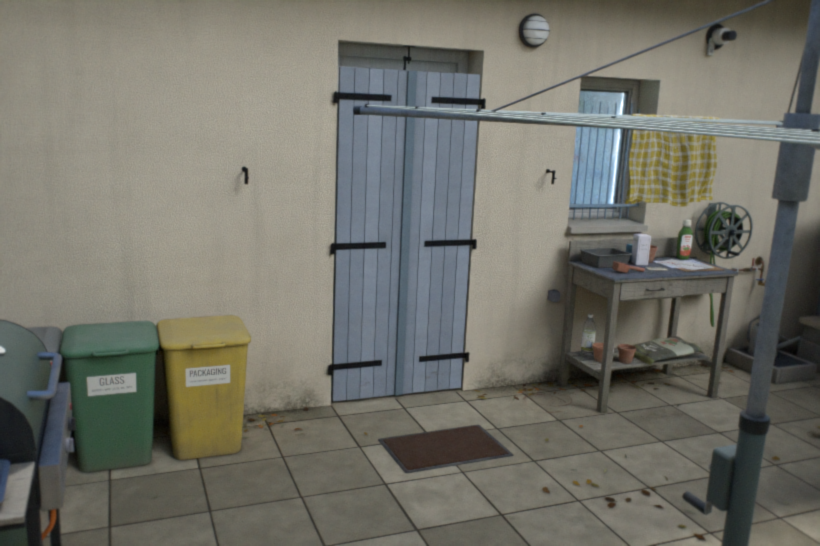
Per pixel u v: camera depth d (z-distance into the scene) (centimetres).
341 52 422.6
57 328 368.4
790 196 164.0
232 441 380.4
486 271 466.1
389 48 432.1
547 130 459.5
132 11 362.1
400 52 435.0
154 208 386.2
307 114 403.9
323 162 413.0
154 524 318.4
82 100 362.9
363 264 435.9
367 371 451.9
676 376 523.0
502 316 477.8
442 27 420.5
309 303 428.5
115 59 364.1
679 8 474.3
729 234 504.8
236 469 367.4
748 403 178.2
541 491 359.5
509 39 436.8
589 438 418.9
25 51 349.6
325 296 431.1
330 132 410.7
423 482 363.1
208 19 375.3
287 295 422.7
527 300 482.0
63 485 200.2
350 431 414.8
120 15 360.6
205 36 376.6
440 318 462.3
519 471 377.9
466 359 473.0
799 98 162.0
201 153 388.5
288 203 411.1
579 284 470.5
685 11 476.4
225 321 388.6
